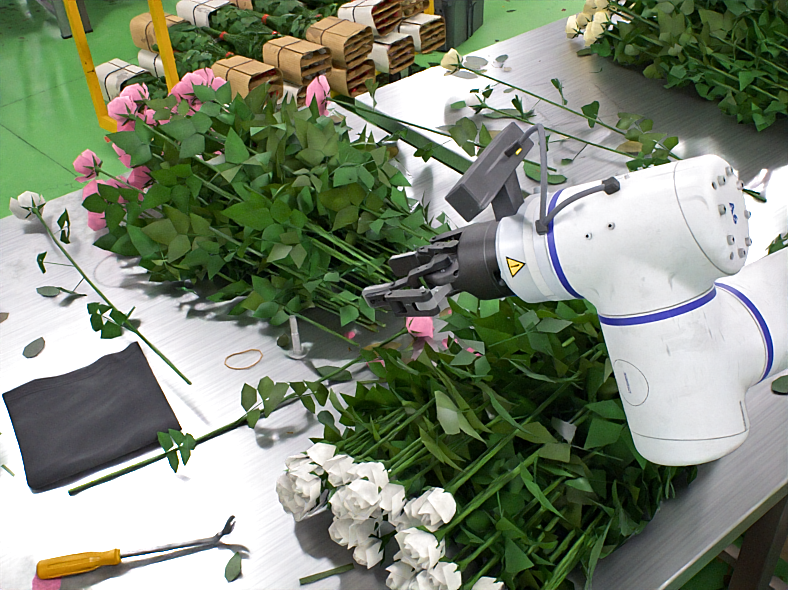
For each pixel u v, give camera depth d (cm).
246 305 117.9
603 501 89.4
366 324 118.9
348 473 83.6
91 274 132.2
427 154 151.5
